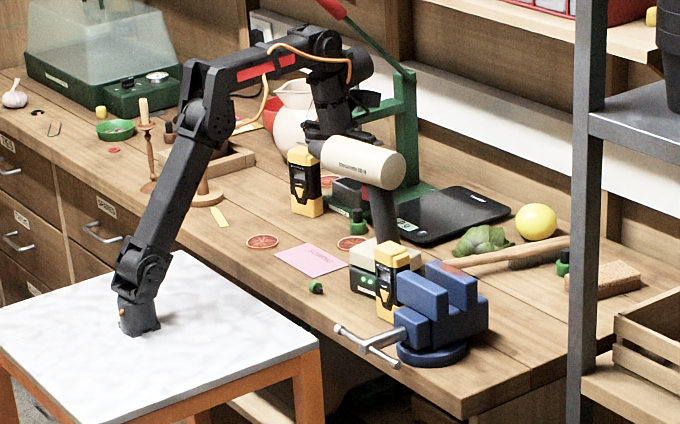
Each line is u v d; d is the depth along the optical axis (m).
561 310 2.217
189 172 2.206
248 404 2.759
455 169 2.829
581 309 1.941
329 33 2.299
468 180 2.724
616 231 2.466
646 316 1.990
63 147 3.039
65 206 3.178
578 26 1.762
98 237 2.955
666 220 2.371
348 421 2.565
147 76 3.232
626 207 2.443
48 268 3.419
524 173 2.648
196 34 3.575
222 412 3.001
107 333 2.266
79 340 2.250
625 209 2.447
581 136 1.824
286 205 2.670
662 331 2.025
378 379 2.745
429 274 2.116
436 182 2.725
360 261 2.277
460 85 2.653
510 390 2.052
